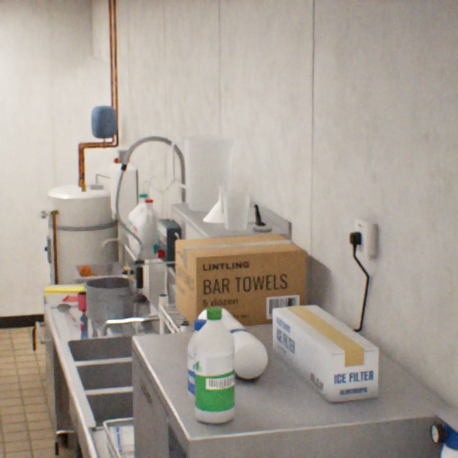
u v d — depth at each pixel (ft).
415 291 8.692
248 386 8.470
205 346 7.585
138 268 15.923
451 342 8.089
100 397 15.381
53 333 18.314
